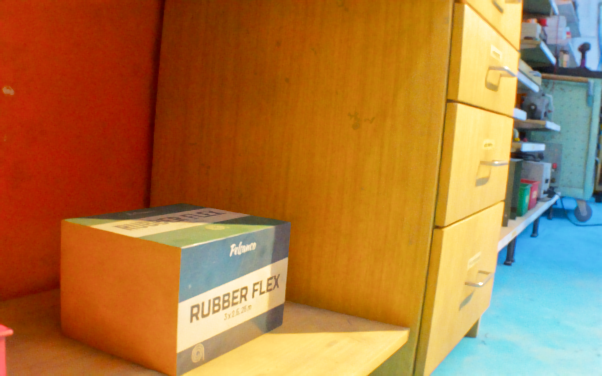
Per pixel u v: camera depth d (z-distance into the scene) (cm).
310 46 101.8
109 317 75.9
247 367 77.1
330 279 103.3
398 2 93.9
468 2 92.2
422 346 97.8
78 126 104.6
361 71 97.9
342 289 102.3
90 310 77.4
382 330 95.3
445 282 100.6
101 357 75.1
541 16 368.0
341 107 100.0
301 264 105.7
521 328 156.4
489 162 110.7
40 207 99.5
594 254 268.0
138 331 73.7
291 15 103.0
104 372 70.8
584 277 220.0
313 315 100.3
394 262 97.6
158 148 118.9
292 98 104.2
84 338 78.5
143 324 73.2
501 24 116.4
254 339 87.2
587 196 367.4
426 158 93.9
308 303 105.6
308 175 103.8
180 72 115.1
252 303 85.3
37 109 96.1
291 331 91.9
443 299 101.2
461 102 100.4
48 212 101.2
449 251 99.8
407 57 94.0
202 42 112.2
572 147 371.1
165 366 72.2
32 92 94.6
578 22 570.5
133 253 73.0
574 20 506.1
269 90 106.2
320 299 104.4
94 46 104.8
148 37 116.5
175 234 76.2
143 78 117.1
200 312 74.5
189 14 113.2
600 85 357.7
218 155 112.2
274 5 104.5
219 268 76.9
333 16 99.4
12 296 96.2
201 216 90.4
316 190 103.3
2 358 36.8
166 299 71.1
